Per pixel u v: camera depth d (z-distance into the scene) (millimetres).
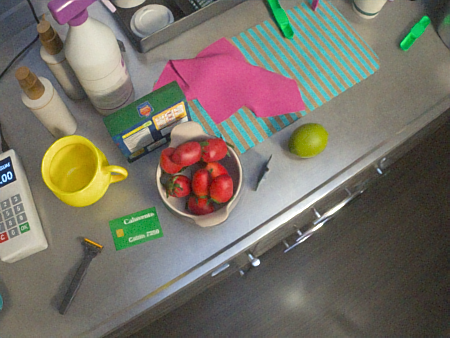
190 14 828
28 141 799
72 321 697
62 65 706
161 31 822
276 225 746
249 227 751
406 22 890
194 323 1544
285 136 803
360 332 1530
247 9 891
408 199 1690
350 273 1601
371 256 1620
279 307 1563
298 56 853
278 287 1586
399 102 827
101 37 622
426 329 1525
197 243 742
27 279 718
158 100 677
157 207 761
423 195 1695
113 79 700
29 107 665
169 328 1537
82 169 772
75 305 706
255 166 785
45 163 688
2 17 822
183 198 743
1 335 684
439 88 839
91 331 688
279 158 790
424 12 901
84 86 708
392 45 869
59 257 732
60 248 737
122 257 734
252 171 782
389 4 905
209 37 869
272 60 849
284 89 828
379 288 1581
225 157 745
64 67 713
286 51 856
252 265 837
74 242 740
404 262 1611
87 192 693
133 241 741
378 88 836
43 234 729
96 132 804
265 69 842
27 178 776
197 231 749
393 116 818
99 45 623
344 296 1574
